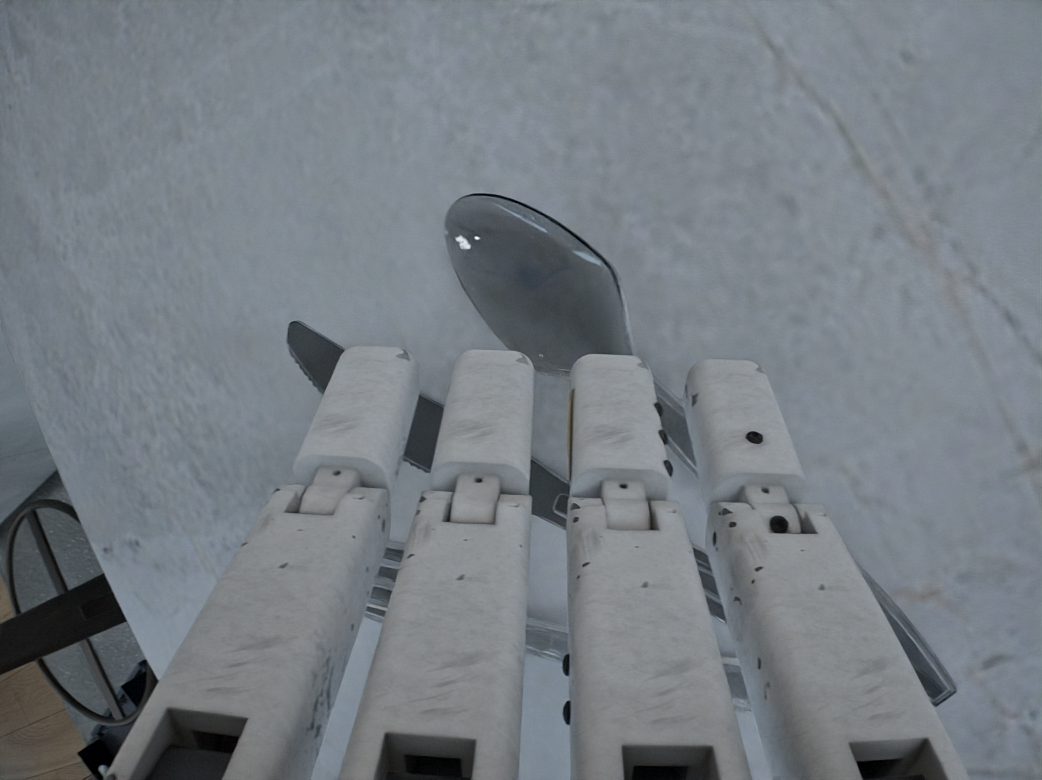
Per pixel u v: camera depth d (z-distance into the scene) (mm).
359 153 172
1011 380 126
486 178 161
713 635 66
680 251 147
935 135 125
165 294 204
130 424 218
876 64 127
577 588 73
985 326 127
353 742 54
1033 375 125
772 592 71
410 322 174
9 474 1110
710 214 144
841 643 64
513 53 154
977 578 134
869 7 126
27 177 224
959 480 133
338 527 79
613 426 98
